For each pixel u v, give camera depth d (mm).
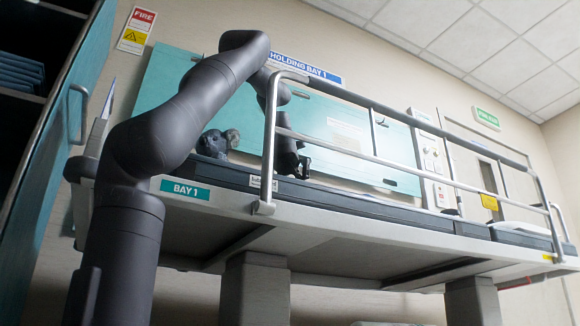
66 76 951
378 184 2122
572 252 1479
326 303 1669
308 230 849
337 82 2410
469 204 2602
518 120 3733
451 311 1462
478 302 1362
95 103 1542
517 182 3146
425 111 2802
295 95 2172
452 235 1049
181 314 1343
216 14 2161
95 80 1472
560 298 2725
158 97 1674
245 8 2315
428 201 2275
